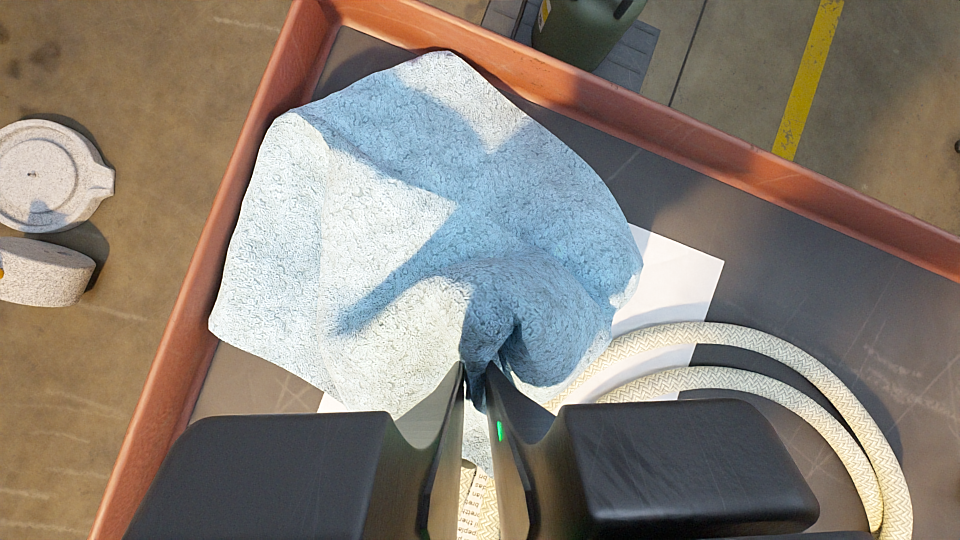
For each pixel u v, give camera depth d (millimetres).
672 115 169
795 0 1166
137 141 990
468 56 181
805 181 181
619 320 199
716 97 1142
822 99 1175
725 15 1144
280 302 169
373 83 175
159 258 997
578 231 173
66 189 939
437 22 163
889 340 215
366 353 139
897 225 188
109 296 985
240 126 1014
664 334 190
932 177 1215
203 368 180
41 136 948
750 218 206
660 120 175
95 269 982
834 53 1179
